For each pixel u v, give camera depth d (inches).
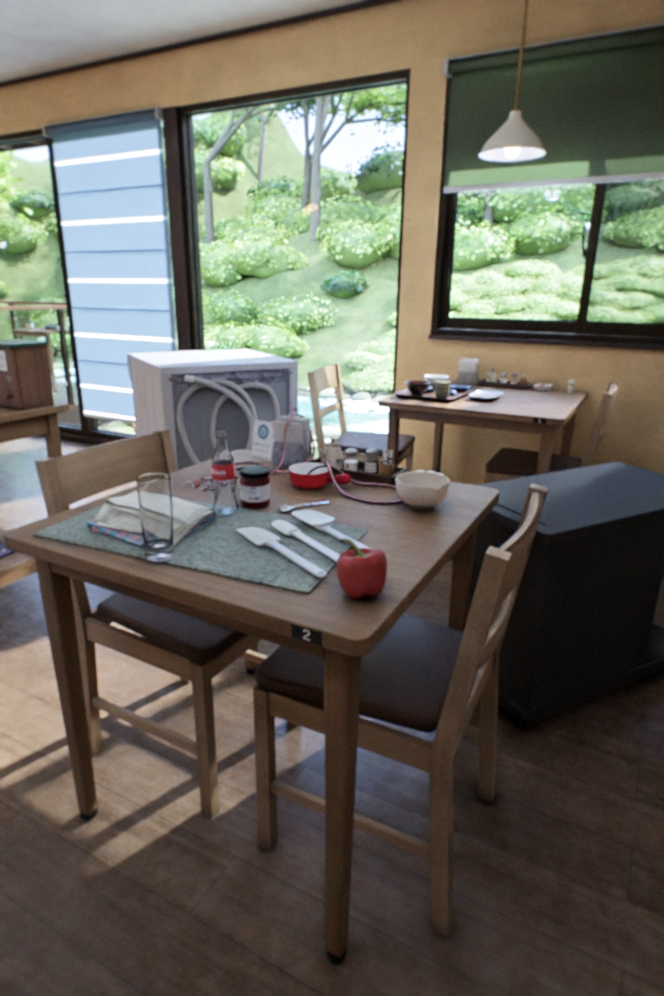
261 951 44.82
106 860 51.80
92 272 169.78
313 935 45.97
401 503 53.80
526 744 65.67
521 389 117.59
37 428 78.73
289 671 47.99
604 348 114.15
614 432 117.38
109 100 151.04
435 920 46.02
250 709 70.64
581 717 69.95
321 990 42.37
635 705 72.10
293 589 37.82
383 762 62.93
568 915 47.67
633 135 103.08
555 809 57.44
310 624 34.15
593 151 106.40
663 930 46.63
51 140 164.41
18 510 132.66
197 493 55.81
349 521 49.46
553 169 110.02
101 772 61.20
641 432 115.14
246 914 47.46
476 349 125.42
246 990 42.31
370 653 50.50
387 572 40.57
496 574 35.83
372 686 46.29
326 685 36.62
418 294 127.95
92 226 165.23
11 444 188.13
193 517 46.01
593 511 64.03
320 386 120.67
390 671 48.14
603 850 53.27
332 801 39.31
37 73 157.72
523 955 44.75
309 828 55.11
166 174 150.09
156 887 49.51
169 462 66.55
